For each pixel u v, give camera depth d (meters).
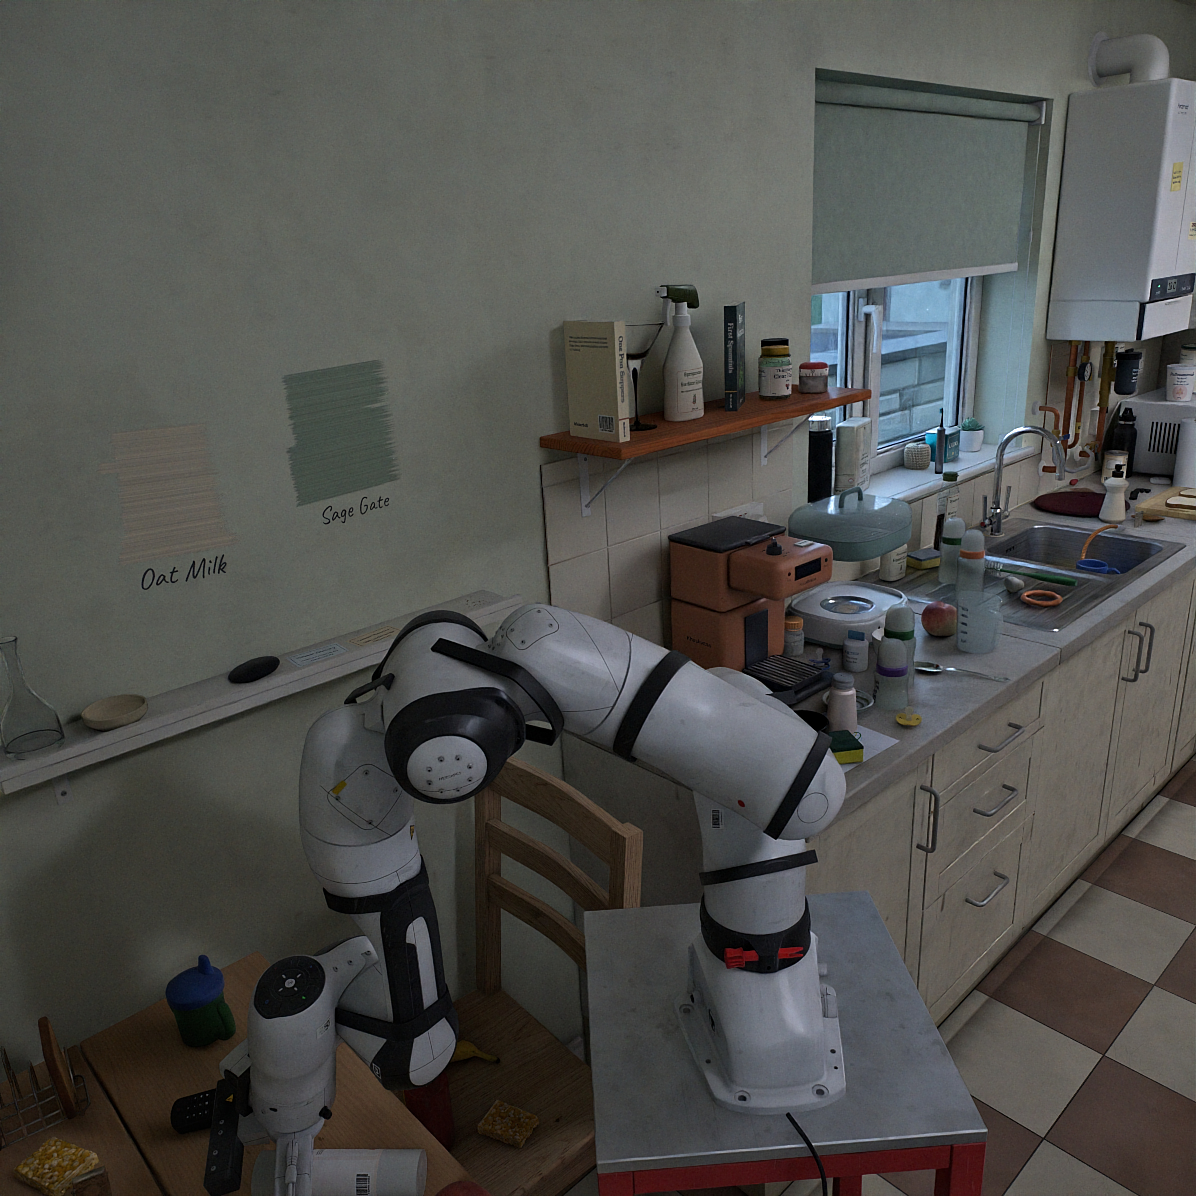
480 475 1.694
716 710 0.925
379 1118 1.237
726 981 1.034
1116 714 2.521
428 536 1.647
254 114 1.313
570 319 1.758
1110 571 2.852
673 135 1.835
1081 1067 2.164
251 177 1.328
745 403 1.992
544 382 1.748
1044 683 2.126
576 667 0.876
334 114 1.387
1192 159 2.847
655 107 1.791
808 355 2.263
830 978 1.160
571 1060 1.675
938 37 2.351
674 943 1.233
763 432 2.194
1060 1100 2.085
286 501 1.460
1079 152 2.865
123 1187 1.163
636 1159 0.944
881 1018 1.096
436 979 0.994
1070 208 2.923
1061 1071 2.156
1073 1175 1.919
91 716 1.305
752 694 1.009
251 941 1.577
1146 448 3.447
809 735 0.934
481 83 1.537
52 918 1.353
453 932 1.878
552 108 1.637
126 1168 1.187
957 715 1.838
